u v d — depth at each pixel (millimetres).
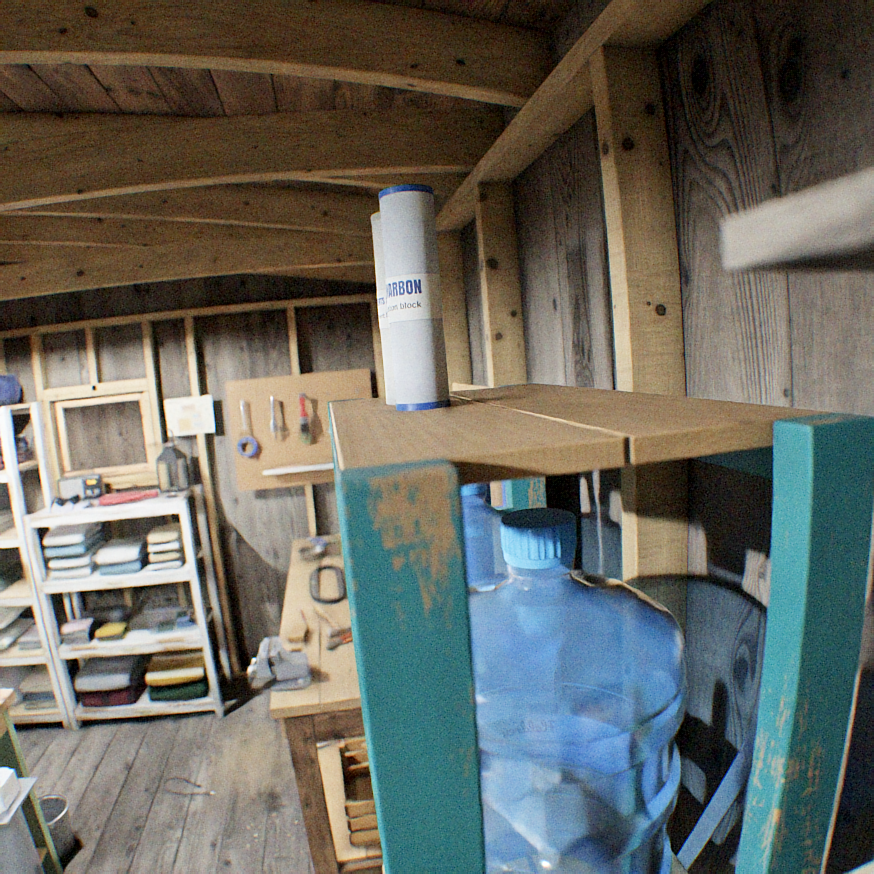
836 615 366
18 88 1198
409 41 923
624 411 495
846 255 160
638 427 395
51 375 3346
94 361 3315
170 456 3271
